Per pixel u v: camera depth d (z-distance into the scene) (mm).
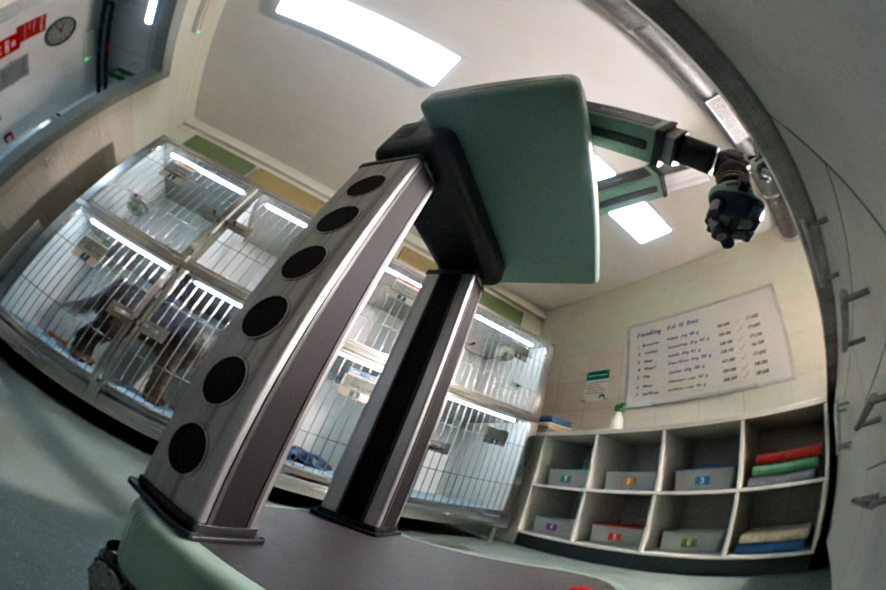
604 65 1361
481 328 2403
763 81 183
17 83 821
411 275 2040
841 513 282
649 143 505
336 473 544
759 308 1650
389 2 1287
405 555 360
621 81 1411
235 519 237
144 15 1262
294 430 324
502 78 1617
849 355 381
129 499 513
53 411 732
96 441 775
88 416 1000
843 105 80
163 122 1936
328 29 1461
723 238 331
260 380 299
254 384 298
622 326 2629
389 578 251
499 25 1317
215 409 289
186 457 254
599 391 2410
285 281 402
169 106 1841
